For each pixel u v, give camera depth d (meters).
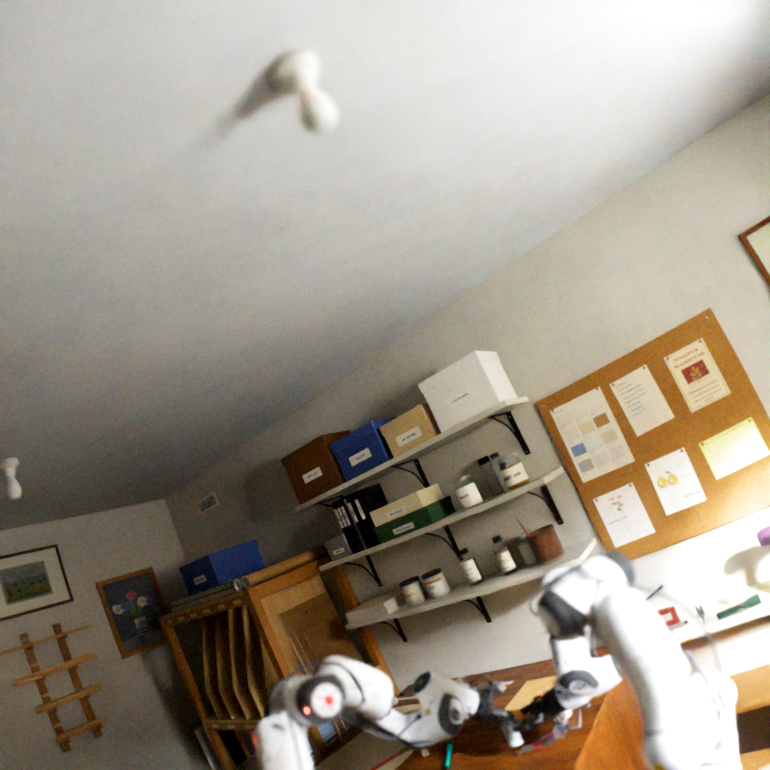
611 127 1.280
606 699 1.339
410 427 1.992
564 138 1.255
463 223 1.503
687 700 0.711
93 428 1.752
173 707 2.684
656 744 0.685
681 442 1.604
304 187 1.055
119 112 0.678
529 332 1.927
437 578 2.016
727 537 1.519
